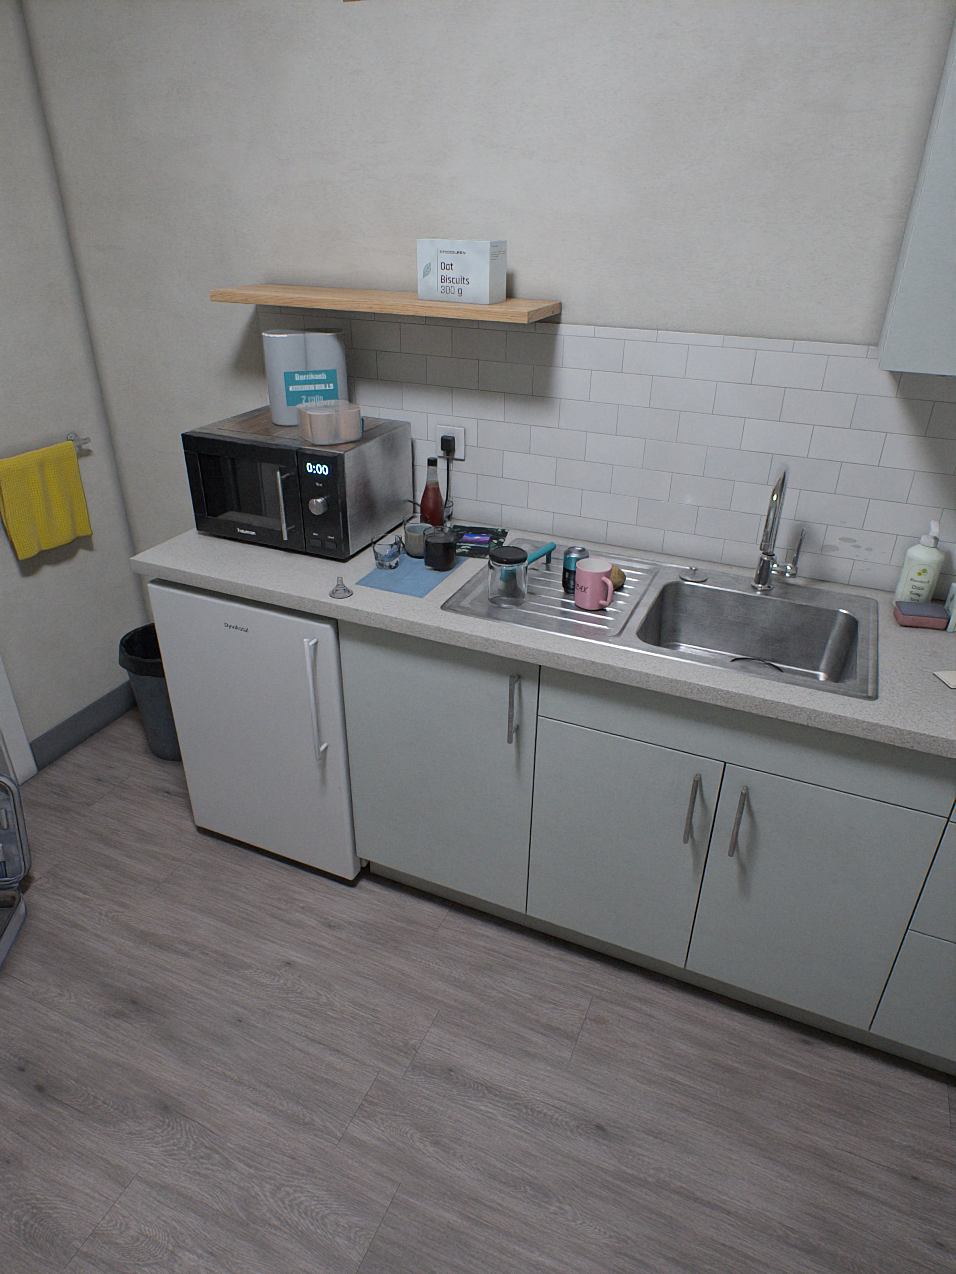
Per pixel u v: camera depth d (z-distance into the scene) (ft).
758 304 5.746
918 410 5.607
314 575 6.322
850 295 5.499
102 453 8.786
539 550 6.459
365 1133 5.464
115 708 9.689
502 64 5.738
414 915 7.137
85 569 8.890
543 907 6.534
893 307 4.597
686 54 5.283
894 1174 5.281
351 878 7.291
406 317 6.824
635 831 5.809
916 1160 5.361
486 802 6.280
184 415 8.289
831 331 5.637
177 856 7.733
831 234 5.392
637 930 6.225
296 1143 5.399
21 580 8.183
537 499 7.069
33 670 8.533
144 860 7.680
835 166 5.224
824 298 5.568
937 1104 5.698
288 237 6.971
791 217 5.440
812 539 6.274
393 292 6.680
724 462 6.289
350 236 6.743
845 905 5.364
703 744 5.265
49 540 8.126
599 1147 5.405
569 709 5.575
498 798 6.210
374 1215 5.023
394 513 7.111
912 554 5.733
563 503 6.986
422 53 5.916
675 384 6.183
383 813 6.819
